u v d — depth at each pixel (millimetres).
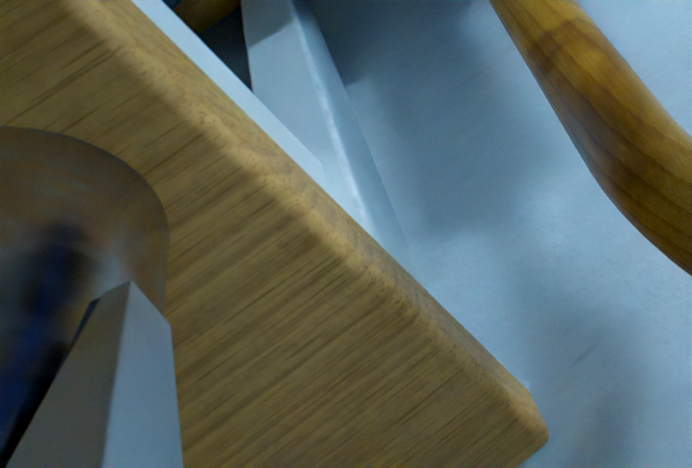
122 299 84
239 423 162
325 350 165
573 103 163
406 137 403
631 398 224
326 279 157
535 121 360
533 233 300
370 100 457
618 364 235
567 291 268
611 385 231
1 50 111
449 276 302
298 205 147
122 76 120
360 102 461
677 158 140
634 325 244
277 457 172
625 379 230
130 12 128
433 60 460
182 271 140
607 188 150
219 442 162
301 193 150
